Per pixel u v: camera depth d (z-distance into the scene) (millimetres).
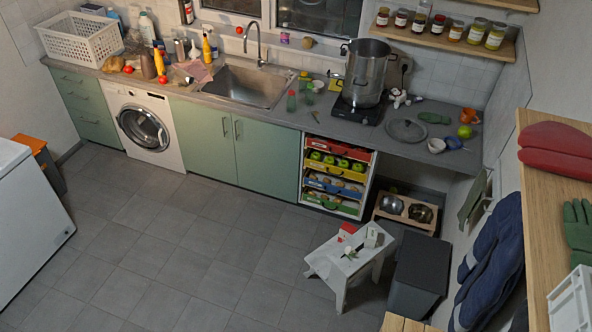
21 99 2838
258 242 2861
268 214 3049
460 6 2220
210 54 2863
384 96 2416
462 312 1346
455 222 2530
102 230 2887
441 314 2199
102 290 2547
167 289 2571
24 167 2282
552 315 614
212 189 3216
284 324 2430
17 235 2356
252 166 2894
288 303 2531
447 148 2299
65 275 2613
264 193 3060
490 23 2216
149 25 2916
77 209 3019
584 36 1279
